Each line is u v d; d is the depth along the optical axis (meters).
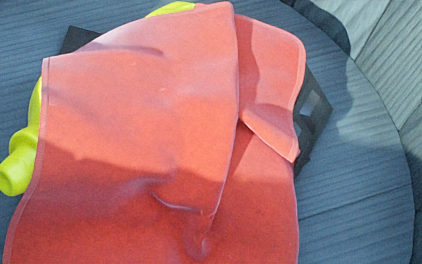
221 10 0.587
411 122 0.630
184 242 0.546
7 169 0.492
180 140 0.529
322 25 0.687
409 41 0.623
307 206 0.597
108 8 0.663
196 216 0.535
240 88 0.560
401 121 0.641
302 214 0.592
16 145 0.511
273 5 0.693
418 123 0.621
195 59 0.564
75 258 0.527
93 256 0.529
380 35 0.646
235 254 0.549
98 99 0.520
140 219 0.537
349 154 0.626
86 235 0.534
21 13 0.646
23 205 0.509
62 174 0.498
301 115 0.604
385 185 0.617
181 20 0.587
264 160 0.554
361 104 0.653
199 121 0.533
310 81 0.614
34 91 0.534
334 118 0.642
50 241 0.531
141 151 0.513
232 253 0.550
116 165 0.505
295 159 0.593
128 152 0.509
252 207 0.544
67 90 0.519
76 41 0.628
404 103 0.636
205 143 0.532
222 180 0.529
